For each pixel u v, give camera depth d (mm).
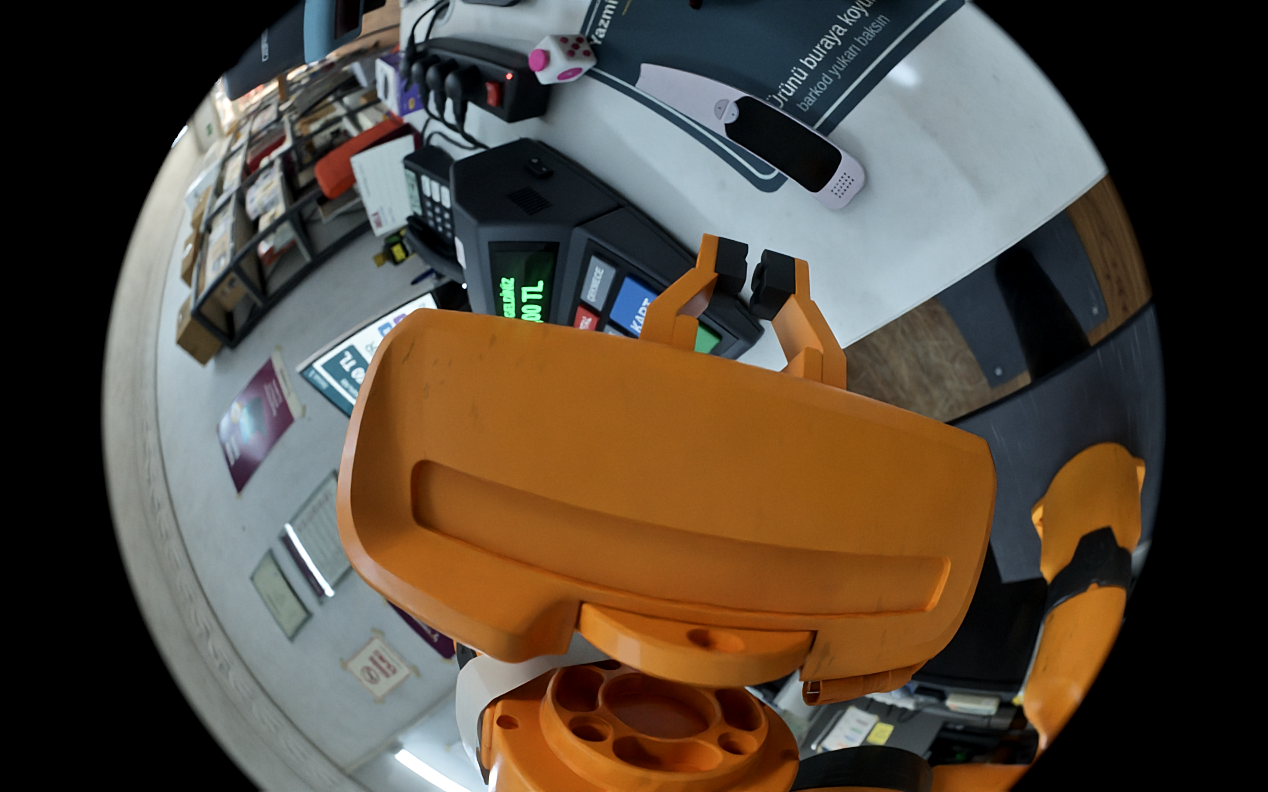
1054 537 101
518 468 65
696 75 110
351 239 1107
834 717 705
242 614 477
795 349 92
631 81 140
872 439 64
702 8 75
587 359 69
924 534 58
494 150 203
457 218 188
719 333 215
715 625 57
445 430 67
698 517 62
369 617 794
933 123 59
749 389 67
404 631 830
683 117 146
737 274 85
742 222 180
